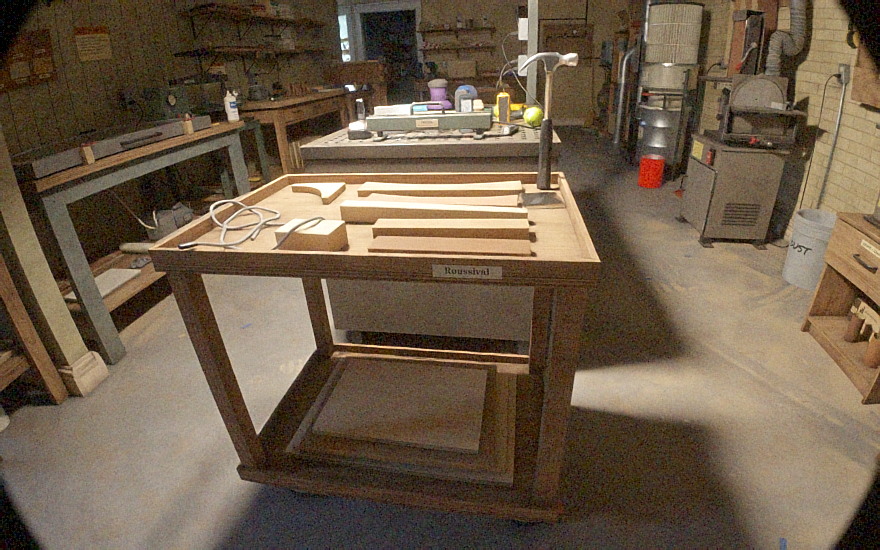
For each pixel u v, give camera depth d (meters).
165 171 2.911
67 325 1.479
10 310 1.281
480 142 1.227
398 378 1.257
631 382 1.505
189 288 0.792
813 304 1.623
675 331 1.766
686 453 1.204
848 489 0.988
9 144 1.777
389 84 8.941
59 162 1.426
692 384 1.469
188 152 2.131
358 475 1.038
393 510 1.105
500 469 0.999
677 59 3.511
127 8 2.409
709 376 1.499
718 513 1.017
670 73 3.556
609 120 5.822
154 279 1.987
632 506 1.068
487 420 1.117
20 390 1.543
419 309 1.533
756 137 2.211
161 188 2.769
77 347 1.523
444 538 1.027
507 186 1.045
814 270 1.944
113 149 1.672
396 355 1.472
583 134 6.452
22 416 1.404
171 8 2.790
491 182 1.138
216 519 1.079
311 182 1.226
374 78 5.206
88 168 1.516
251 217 0.980
